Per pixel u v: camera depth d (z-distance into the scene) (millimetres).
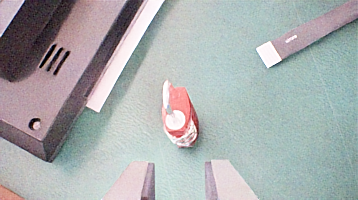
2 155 288
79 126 286
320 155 261
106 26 277
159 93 285
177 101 249
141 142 278
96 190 273
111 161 277
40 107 267
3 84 274
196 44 290
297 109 270
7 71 271
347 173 256
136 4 287
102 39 275
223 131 272
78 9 283
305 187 257
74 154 281
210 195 133
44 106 267
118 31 282
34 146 266
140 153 276
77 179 277
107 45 278
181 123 244
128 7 282
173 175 269
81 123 286
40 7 276
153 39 295
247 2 293
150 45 295
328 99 269
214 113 276
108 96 289
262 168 263
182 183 267
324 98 269
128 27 284
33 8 272
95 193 273
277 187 259
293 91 273
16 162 285
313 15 285
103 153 279
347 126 263
